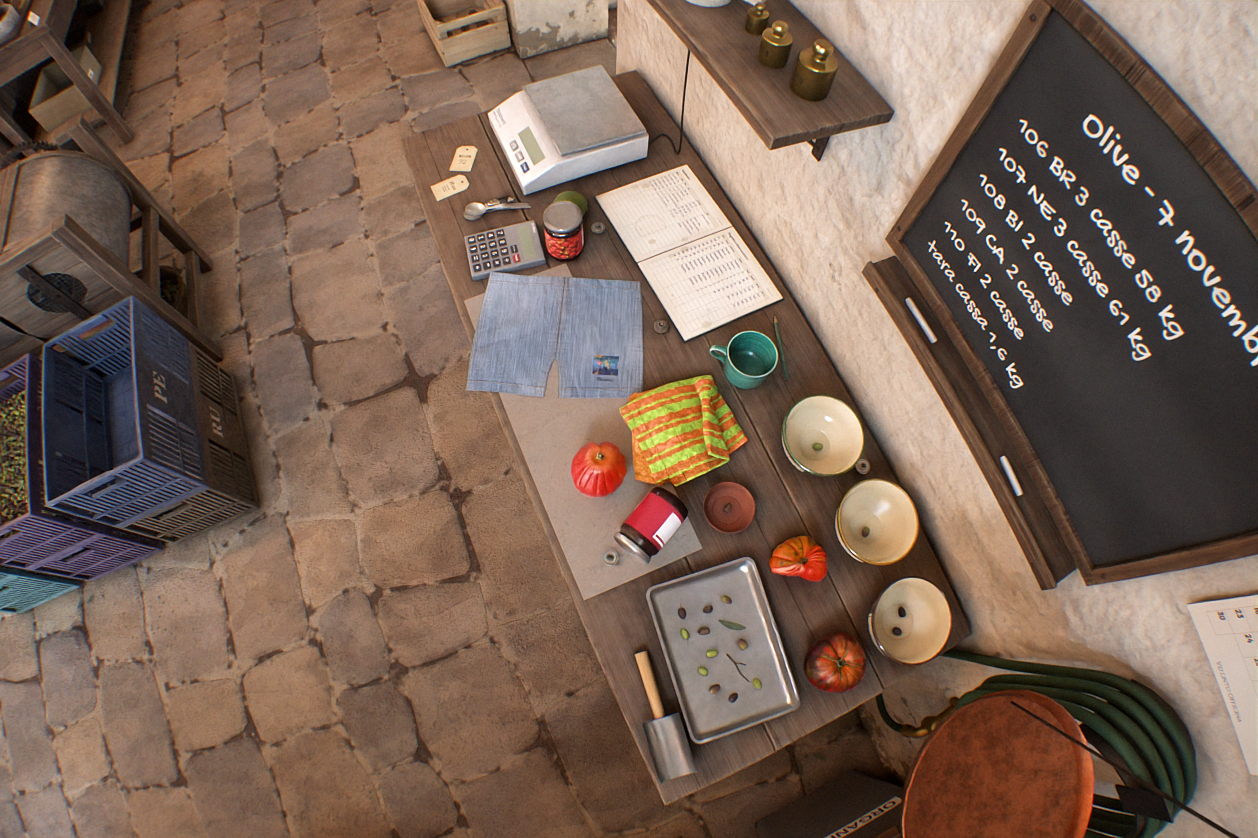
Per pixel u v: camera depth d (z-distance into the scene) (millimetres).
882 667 936
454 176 1263
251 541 1782
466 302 1151
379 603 1734
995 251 635
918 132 682
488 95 2458
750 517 1000
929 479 968
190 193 2279
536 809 1543
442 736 1607
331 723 1605
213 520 1732
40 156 1305
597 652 942
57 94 2274
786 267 1168
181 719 1569
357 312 2070
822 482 1045
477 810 1535
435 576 1769
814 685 895
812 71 652
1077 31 409
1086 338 553
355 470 1874
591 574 984
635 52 1384
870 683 927
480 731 1617
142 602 1689
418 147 1295
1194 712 519
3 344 1404
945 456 903
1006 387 703
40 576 1497
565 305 1149
